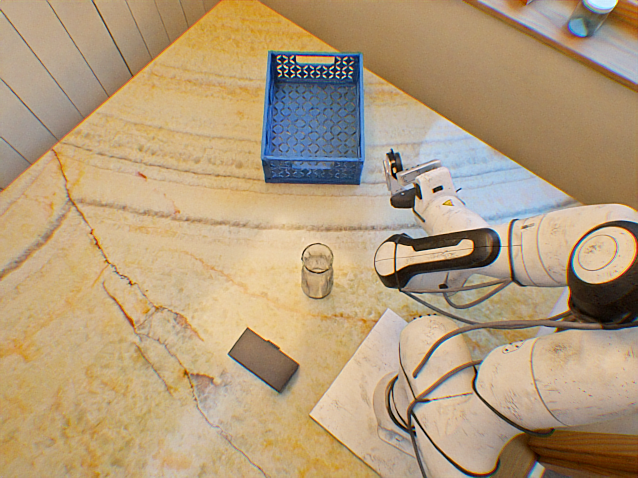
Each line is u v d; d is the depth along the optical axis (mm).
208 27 1442
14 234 1193
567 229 619
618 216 583
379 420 1007
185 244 1188
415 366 713
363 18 1508
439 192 892
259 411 1048
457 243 728
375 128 1317
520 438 1696
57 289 1143
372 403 1041
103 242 1188
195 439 1026
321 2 1571
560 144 1406
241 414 1045
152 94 1351
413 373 705
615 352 502
